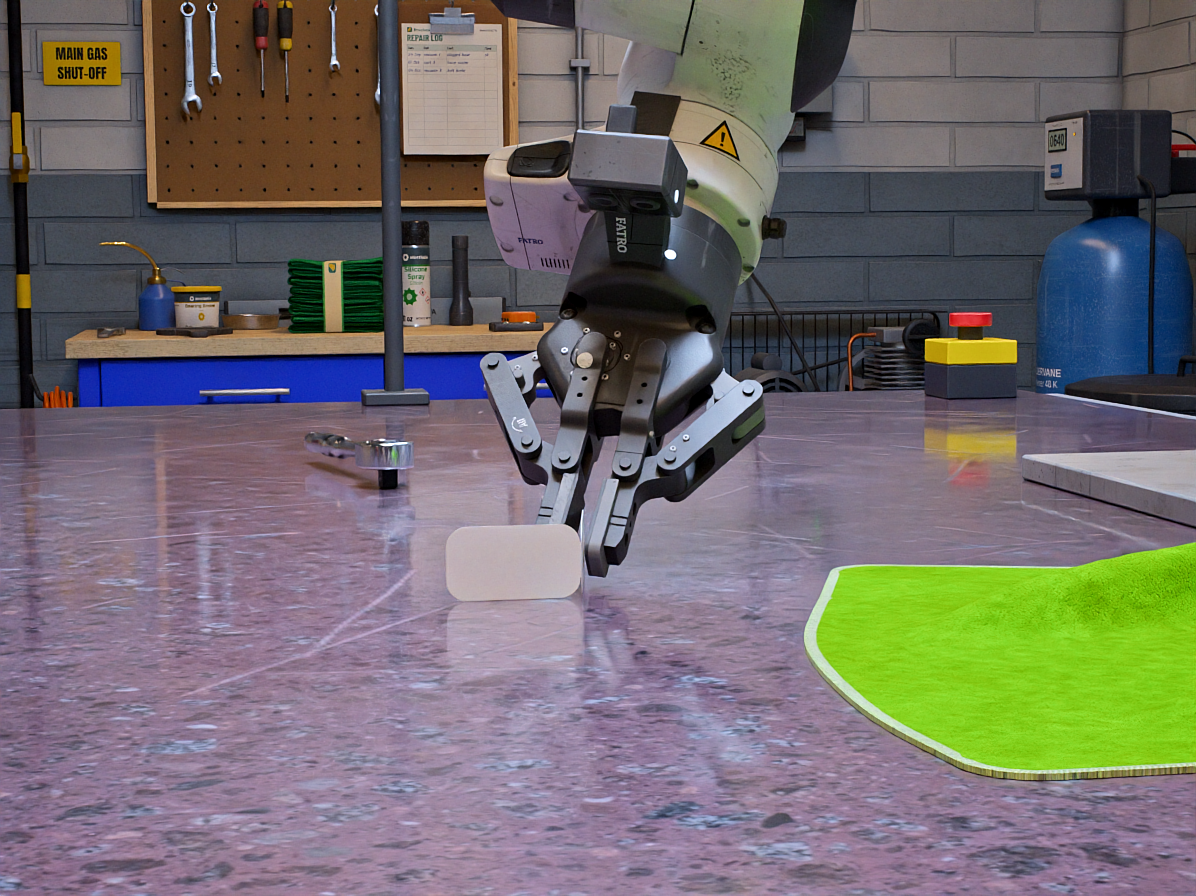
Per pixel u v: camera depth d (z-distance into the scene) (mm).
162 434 1677
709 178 955
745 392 911
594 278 937
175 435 1667
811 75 970
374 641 769
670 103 975
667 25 948
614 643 760
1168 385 3695
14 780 569
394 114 1968
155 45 4532
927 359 2034
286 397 4094
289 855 495
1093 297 4131
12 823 526
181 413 1901
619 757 588
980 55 4864
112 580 920
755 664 719
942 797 542
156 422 1800
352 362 4109
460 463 1421
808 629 773
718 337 941
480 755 592
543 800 543
